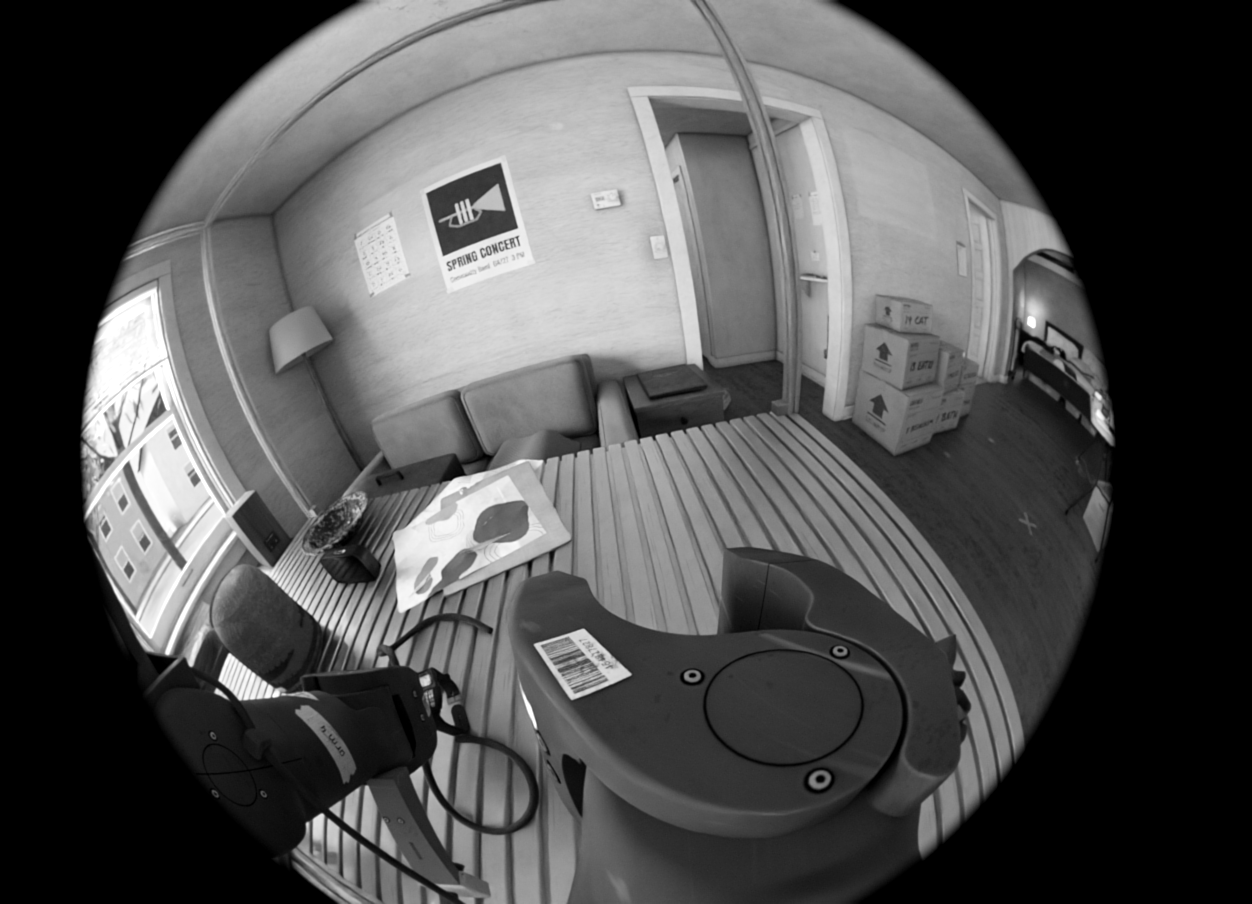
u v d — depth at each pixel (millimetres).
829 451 482
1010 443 925
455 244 1198
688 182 2048
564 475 611
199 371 564
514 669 303
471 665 322
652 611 336
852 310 1398
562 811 159
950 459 1150
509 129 883
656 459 587
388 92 467
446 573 441
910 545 277
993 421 1173
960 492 951
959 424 1336
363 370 1491
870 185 903
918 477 1172
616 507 520
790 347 532
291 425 1231
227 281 624
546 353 1546
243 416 880
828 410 1847
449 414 1325
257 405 979
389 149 816
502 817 151
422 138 826
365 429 1698
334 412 1609
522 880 85
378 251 1142
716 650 50
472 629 357
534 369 1265
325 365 1433
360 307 1291
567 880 88
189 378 498
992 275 962
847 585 61
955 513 886
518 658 57
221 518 708
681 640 55
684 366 1472
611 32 434
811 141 863
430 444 1394
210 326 587
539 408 1332
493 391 1282
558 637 60
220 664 300
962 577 645
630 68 679
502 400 1303
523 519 519
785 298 492
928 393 1136
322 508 1396
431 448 1405
